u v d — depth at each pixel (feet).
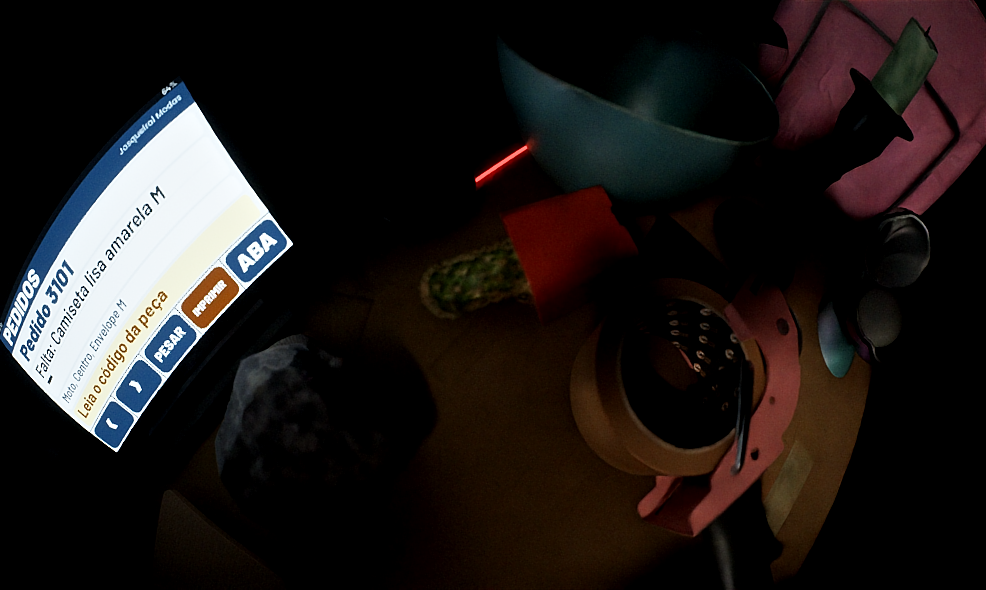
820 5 0.438
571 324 0.709
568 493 0.577
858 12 0.328
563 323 0.709
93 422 0.387
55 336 0.299
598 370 0.491
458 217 0.773
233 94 0.764
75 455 0.455
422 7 1.016
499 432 0.620
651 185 0.534
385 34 0.790
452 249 0.769
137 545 0.412
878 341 0.520
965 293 1.496
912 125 0.404
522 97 0.523
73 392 0.343
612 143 0.471
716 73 0.639
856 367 0.680
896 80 0.222
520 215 0.581
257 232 0.602
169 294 0.500
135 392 0.473
